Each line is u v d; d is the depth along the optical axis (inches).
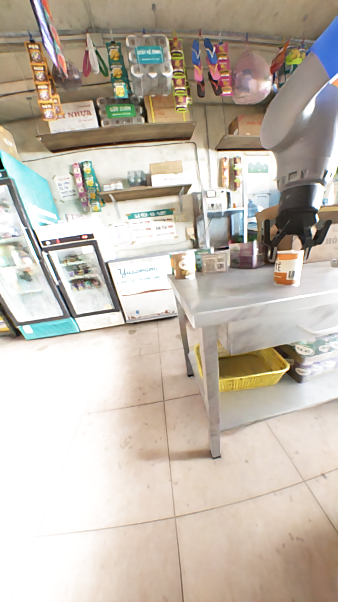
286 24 37.32
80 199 65.97
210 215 71.79
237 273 21.83
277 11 34.90
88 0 30.47
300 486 17.06
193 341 52.65
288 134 8.96
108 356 50.16
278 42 41.23
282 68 42.09
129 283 61.62
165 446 24.22
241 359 31.07
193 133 62.49
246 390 24.37
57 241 51.90
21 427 29.11
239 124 56.31
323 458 19.36
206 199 64.42
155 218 74.13
